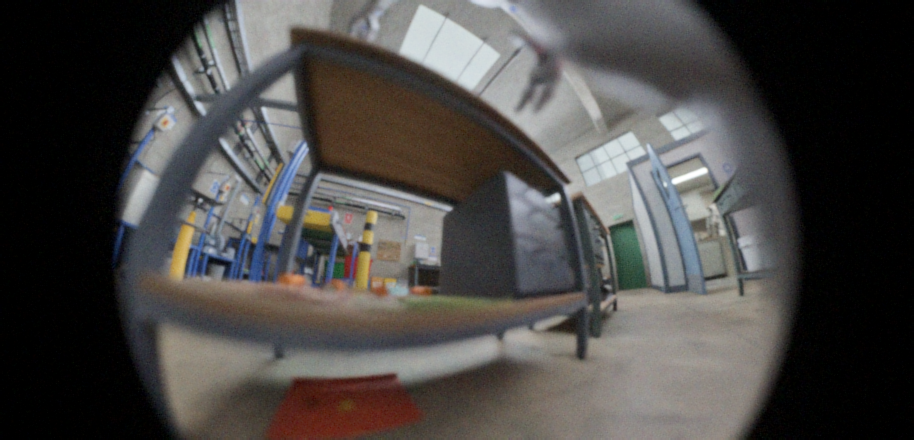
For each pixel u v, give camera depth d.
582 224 0.771
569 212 0.578
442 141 0.474
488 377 0.410
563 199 0.605
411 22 1.677
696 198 1.498
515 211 0.394
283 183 0.859
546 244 0.458
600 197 4.073
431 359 0.545
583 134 4.455
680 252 1.180
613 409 0.166
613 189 3.690
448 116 0.381
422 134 0.442
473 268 0.480
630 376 0.241
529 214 0.430
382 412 0.226
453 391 0.338
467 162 0.572
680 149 1.044
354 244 1.817
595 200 4.223
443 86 0.292
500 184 0.428
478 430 0.200
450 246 0.629
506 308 0.243
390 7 1.247
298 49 0.106
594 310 0.644
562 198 0.610
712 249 1.143
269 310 0.087
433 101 0.333
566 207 0.591
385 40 1.997
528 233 0.406
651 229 1.724
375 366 0.431
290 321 0.097
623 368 0.289
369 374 0.373
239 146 1.090
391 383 0.345
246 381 0.139
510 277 0.355
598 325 0.607
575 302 0.416
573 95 3.158
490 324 0.219
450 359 0.553
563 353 0.515
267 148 1.809
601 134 3.790
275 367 0.242
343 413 0.192
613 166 3.715
